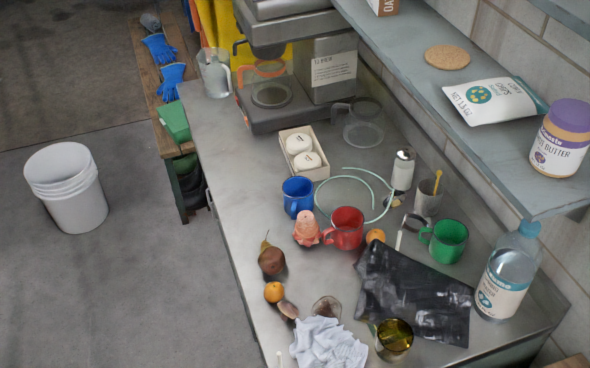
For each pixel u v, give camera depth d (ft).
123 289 7.527
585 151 2.725
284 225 4.543
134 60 12.094
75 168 8.453
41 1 14.535
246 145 5.338
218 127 5.567
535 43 3.306
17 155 9.765
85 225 8.211
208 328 7.030
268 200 4.767
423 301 3.853
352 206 4.316
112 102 10.907
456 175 4.555
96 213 8.242
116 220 8.502
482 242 4.338
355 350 3.652
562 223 3.493
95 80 11.535
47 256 8.007
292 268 4.210
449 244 3.995
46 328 7.105
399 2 4.415
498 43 3.652
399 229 4.469
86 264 7.873
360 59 5.972
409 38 3.976
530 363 4.253
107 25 13.381
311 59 4.965
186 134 7.228
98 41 12.794
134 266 7.819
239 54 6.795
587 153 2.977
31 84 11.502
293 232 4.384
